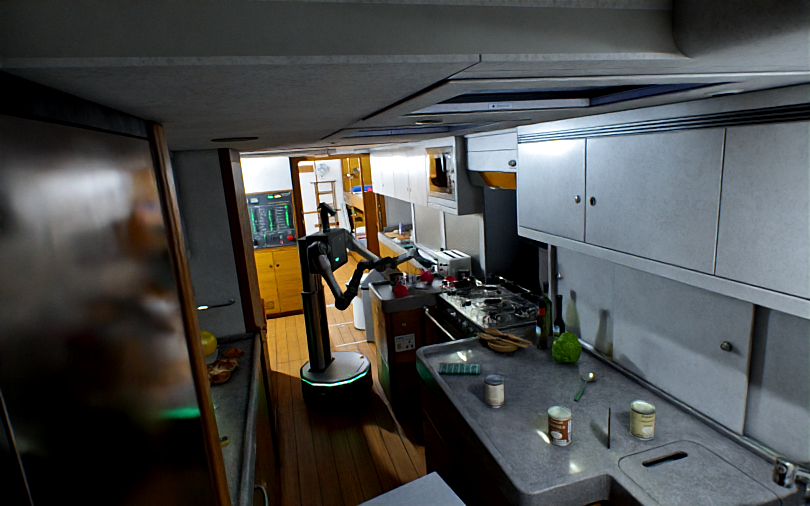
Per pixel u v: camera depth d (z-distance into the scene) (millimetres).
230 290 2660
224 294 2654
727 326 1518
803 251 1095
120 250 630
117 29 416
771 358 1413
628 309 1953
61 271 456
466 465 1809
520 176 2305
